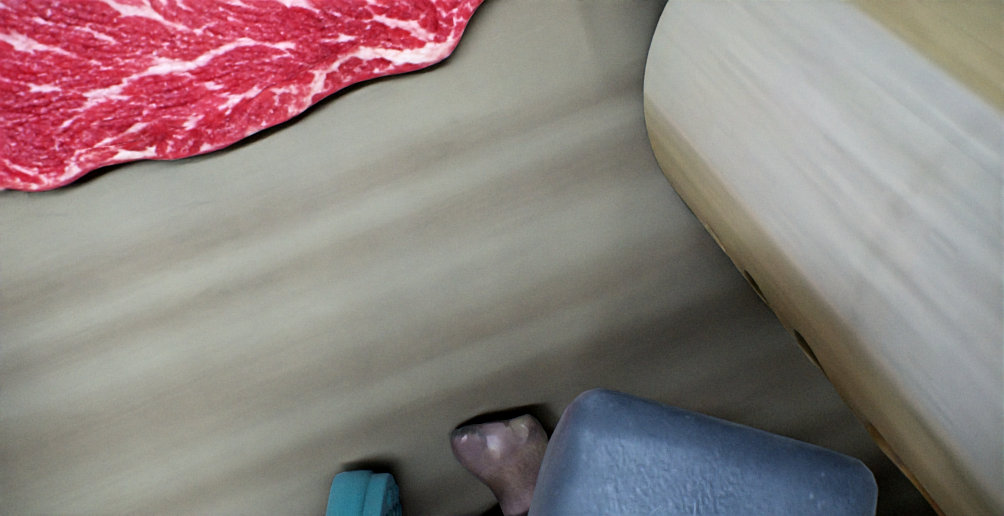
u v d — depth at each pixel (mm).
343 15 230
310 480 284
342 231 260
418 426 284
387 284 267
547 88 256
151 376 264
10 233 245
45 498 271
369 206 259
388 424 282
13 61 220
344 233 260
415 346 275
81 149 230
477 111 255
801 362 300
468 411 285
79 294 253
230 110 232
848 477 106
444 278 270
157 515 279
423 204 261
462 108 254
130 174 245
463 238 267
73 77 224
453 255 268
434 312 273
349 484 263
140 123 230
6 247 246
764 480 105
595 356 286
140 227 250
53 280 251
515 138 260
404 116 252
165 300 258
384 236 262
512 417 288
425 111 253
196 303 260
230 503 282
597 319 282
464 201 263
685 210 275
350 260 263
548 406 289
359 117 250
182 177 248
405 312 271
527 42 251
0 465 265
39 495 270
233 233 255
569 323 281
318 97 236
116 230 249
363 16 231
